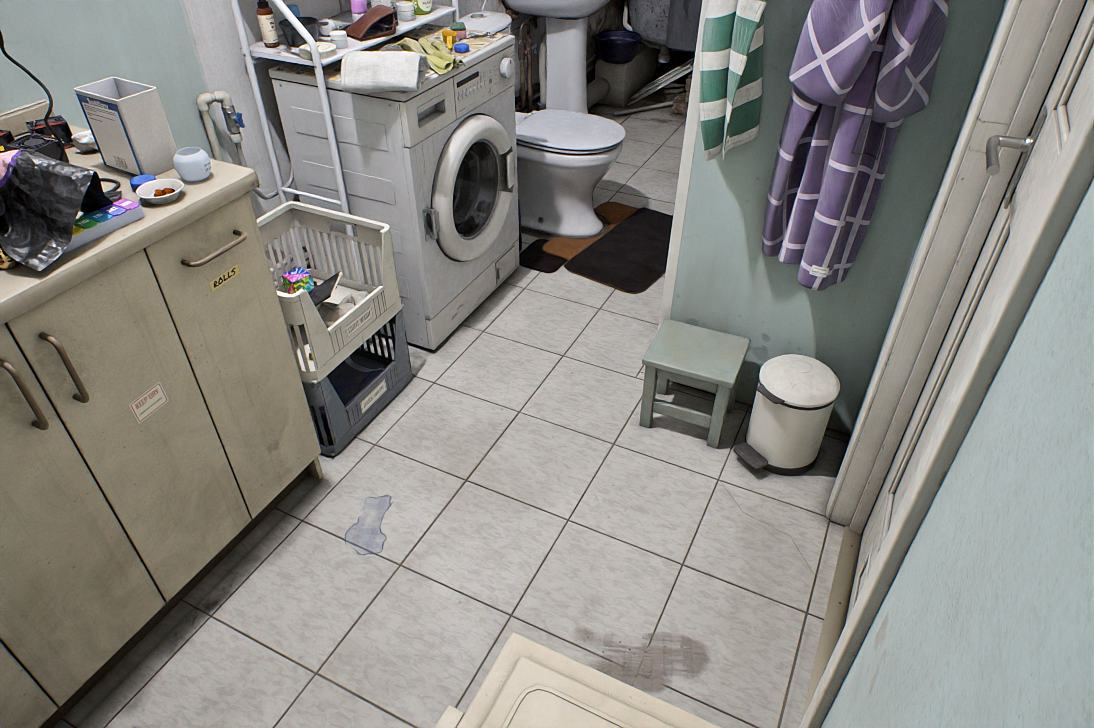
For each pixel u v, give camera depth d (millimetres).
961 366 1232
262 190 2225
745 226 1869
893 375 1532
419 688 1505
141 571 1460
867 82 1462
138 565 1449
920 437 1442
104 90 1383
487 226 2428
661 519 1847
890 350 1510
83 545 1321
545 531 1820
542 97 3500
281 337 1637
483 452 2035
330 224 2253
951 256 1343
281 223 2079
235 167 1421
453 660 1553
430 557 1760
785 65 1610
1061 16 1069
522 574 1721
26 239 1139
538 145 2724
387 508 1880
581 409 2173
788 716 1456
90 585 1359
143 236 1234
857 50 1398
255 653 1568
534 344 2425
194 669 1540
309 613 1643
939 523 540
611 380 2278
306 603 1663
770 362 1906
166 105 1859
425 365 2341
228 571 1731
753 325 2025
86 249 1173
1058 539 302
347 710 1471
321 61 1895
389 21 2105
